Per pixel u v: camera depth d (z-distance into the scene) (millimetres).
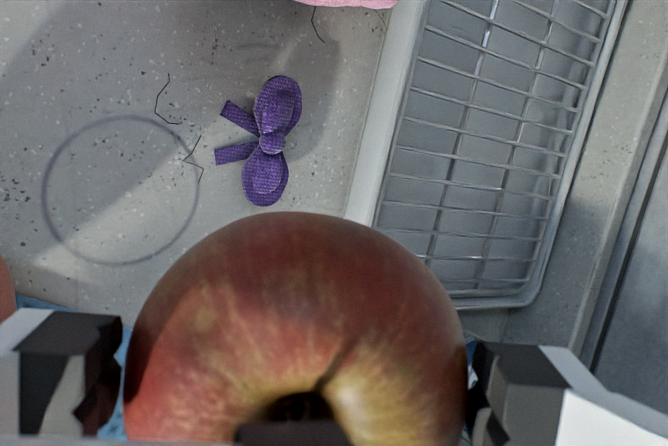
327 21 276
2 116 207
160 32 231
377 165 292
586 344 413
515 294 401
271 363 88
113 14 220
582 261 398
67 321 96
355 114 300
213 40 245
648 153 394
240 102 259
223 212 268
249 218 107
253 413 91
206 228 265
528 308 423
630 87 385
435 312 98
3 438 54
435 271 367
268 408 92
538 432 92
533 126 389
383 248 102
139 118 235
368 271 95
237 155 263
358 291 92
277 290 89
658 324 382
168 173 248
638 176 397
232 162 264
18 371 86
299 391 93
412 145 326
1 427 85
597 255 392
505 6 342
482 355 103
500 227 397
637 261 393
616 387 398
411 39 281
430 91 303
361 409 91
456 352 99
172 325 93
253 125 265
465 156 356
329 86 286
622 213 393
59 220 227
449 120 339
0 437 54
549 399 91
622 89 389
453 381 96
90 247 236
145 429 92
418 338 93
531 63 370
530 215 413
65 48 213
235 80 255
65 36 212
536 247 404
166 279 102
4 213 215
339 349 89
